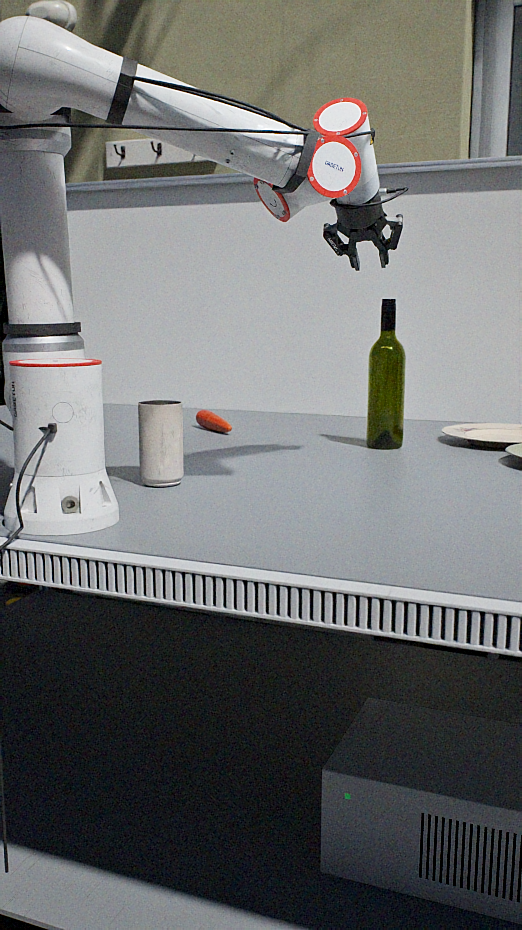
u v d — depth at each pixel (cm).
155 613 246.0
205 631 232.5
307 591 89.8
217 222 228.1
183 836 142.8
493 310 205.2
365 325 217.7
